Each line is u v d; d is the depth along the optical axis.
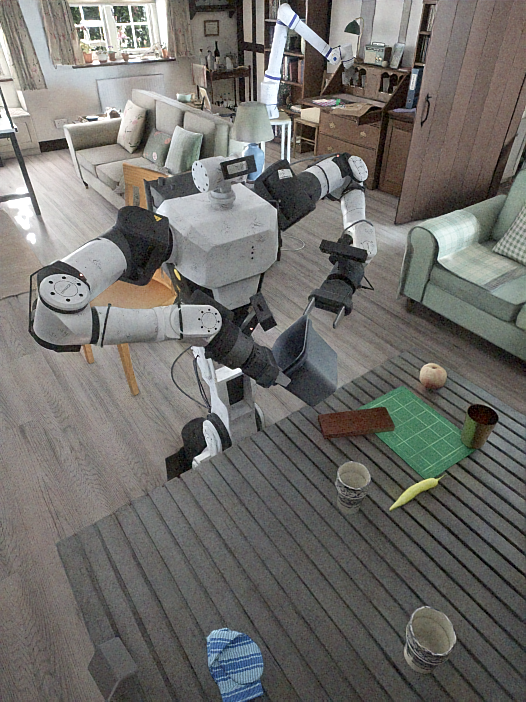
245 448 1.317
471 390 1.505
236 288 1.171
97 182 4.498
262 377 1.007
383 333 3.051
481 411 1.302
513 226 2.853
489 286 2.663
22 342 2.969
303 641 0.940
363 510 1.166
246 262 1.125
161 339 0.891
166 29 6.164
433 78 3.666
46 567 1.849
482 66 3.765
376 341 2.984
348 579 1.046
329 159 1.344
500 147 4.302
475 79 3.809
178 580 1.032
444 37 3.513
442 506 1.176
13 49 5.359
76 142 4.689
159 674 0.898
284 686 0.883
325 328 3.094
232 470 1.258
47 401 2.559
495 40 3.680
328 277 1.293
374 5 4.871
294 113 5.956
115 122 4.850
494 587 1.025
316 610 0.984
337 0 5.218
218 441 1.502
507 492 1.210
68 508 2.048
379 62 4.837
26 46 5.362
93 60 6.169
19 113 5.692
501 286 2.653
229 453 1.303
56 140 6.115
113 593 1.012
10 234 4.163
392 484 1.225
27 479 2.166
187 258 1.055
